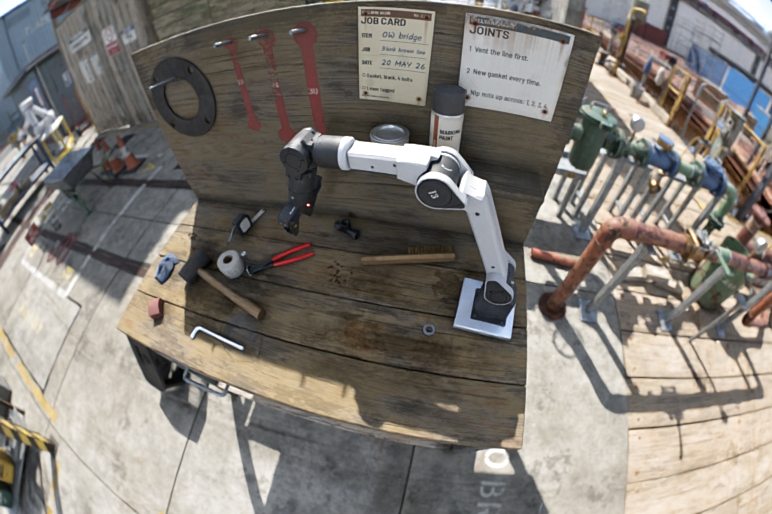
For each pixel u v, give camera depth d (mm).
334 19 481
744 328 1421
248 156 821
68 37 2066
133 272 1857
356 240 893
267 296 779
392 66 548
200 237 914
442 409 606
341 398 623
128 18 2108
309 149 491
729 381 1203
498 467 1173
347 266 837
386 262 825
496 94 549
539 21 406
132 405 1266
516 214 798
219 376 640
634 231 1053
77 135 4215
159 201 2355
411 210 876
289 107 669
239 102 671
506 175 665
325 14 474
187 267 768
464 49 489
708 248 958
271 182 894
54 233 2203
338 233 910
